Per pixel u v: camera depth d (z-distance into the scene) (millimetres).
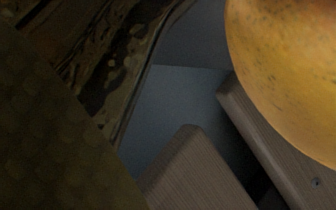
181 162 588
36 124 119
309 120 269
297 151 667
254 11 261
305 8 245
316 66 251
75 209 116
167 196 583
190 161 593
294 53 253
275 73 264
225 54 511
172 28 522
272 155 650
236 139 695
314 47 248
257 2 258
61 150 119
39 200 111
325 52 247
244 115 625
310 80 255
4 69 121
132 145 624
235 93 615
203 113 667
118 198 122
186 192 594
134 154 626
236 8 269
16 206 108
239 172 702
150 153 636
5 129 115
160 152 593
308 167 678
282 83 264
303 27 247
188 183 594
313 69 252
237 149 697
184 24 511
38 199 111
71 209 115
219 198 616
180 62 548
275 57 259
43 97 124
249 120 628
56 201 114
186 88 652
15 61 123
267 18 256
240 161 701
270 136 645
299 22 247
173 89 644
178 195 589
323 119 264
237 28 272
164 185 580
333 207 706
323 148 279
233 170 697
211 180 609
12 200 108
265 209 680
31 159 115
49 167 116
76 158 121
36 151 116
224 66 522
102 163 125
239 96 618
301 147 290
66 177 118
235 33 274
